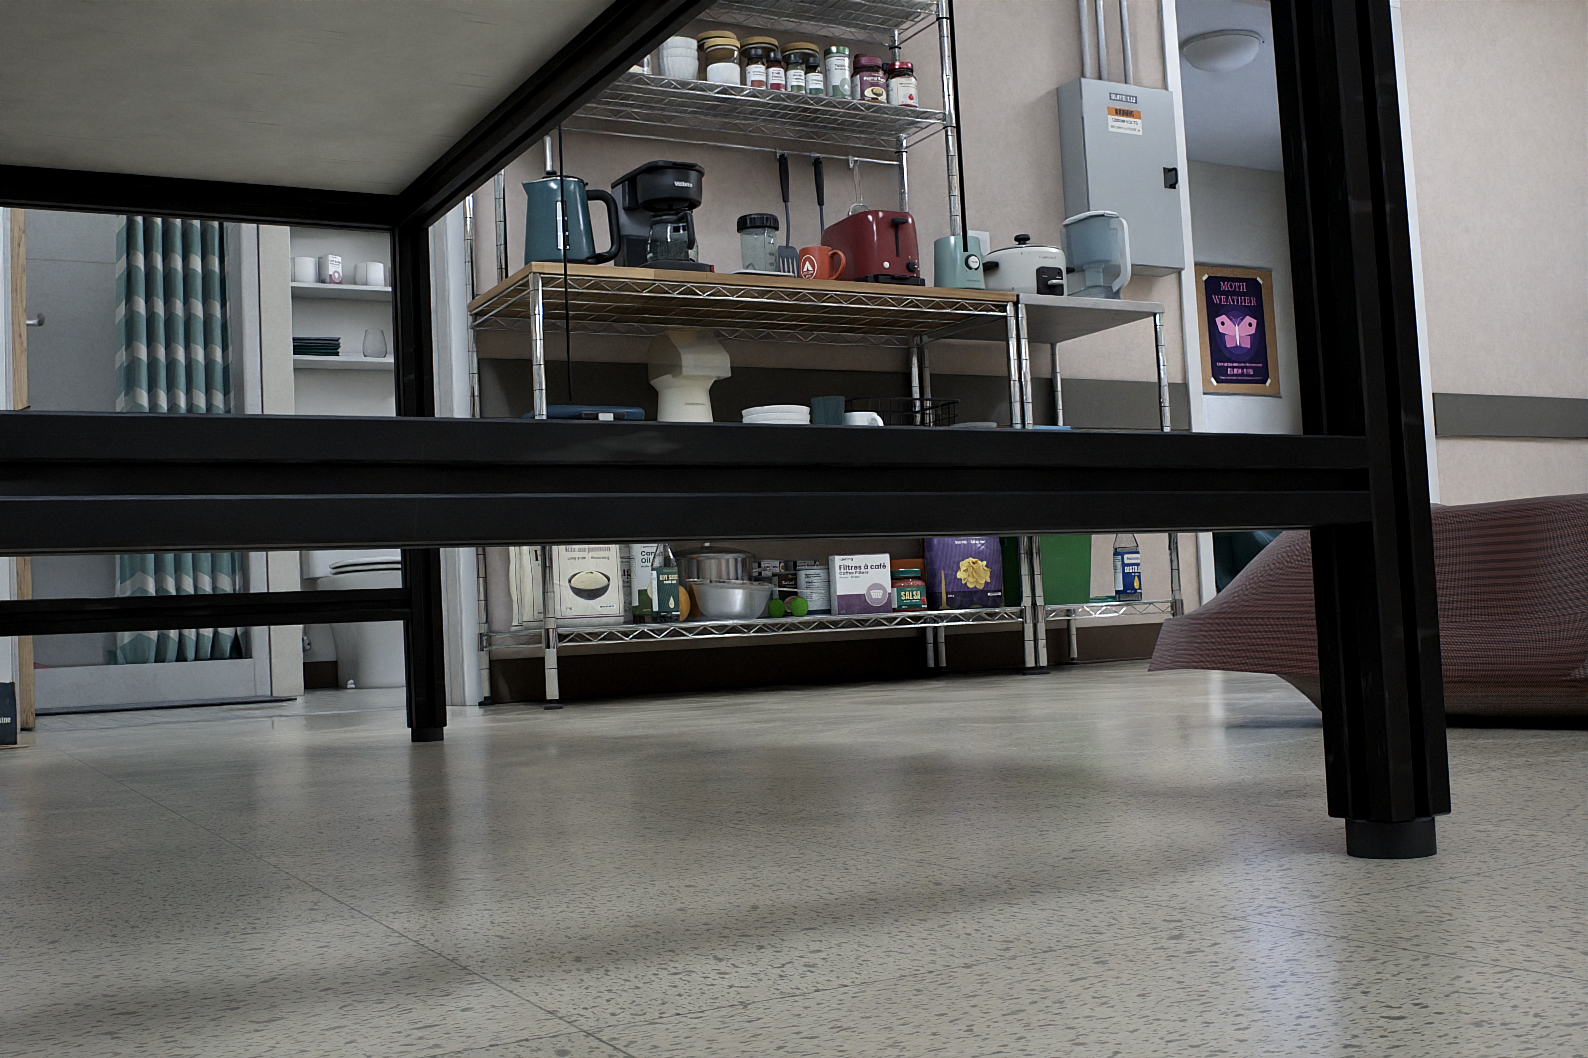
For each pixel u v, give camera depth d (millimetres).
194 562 5151
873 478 719
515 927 792
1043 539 3953
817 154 4157
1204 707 2248
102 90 1884
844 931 740
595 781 1579
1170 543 4058
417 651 2365
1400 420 877
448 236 3705
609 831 1167
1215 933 690
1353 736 879
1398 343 878
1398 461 879
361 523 596
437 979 676
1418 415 881
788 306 3796
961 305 3888
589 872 967
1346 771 876
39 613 2131
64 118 1973
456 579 3669
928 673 4187
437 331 3768
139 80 1859
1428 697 868
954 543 3793
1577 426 5546
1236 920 715
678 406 3587
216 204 2272
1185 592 4672
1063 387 4500
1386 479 865
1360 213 871
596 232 3892
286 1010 629
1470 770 1264
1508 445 5389
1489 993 557
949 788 1347
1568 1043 489
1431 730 867
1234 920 716
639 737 2229
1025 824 1088
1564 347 5568
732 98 3895
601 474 656
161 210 2239
